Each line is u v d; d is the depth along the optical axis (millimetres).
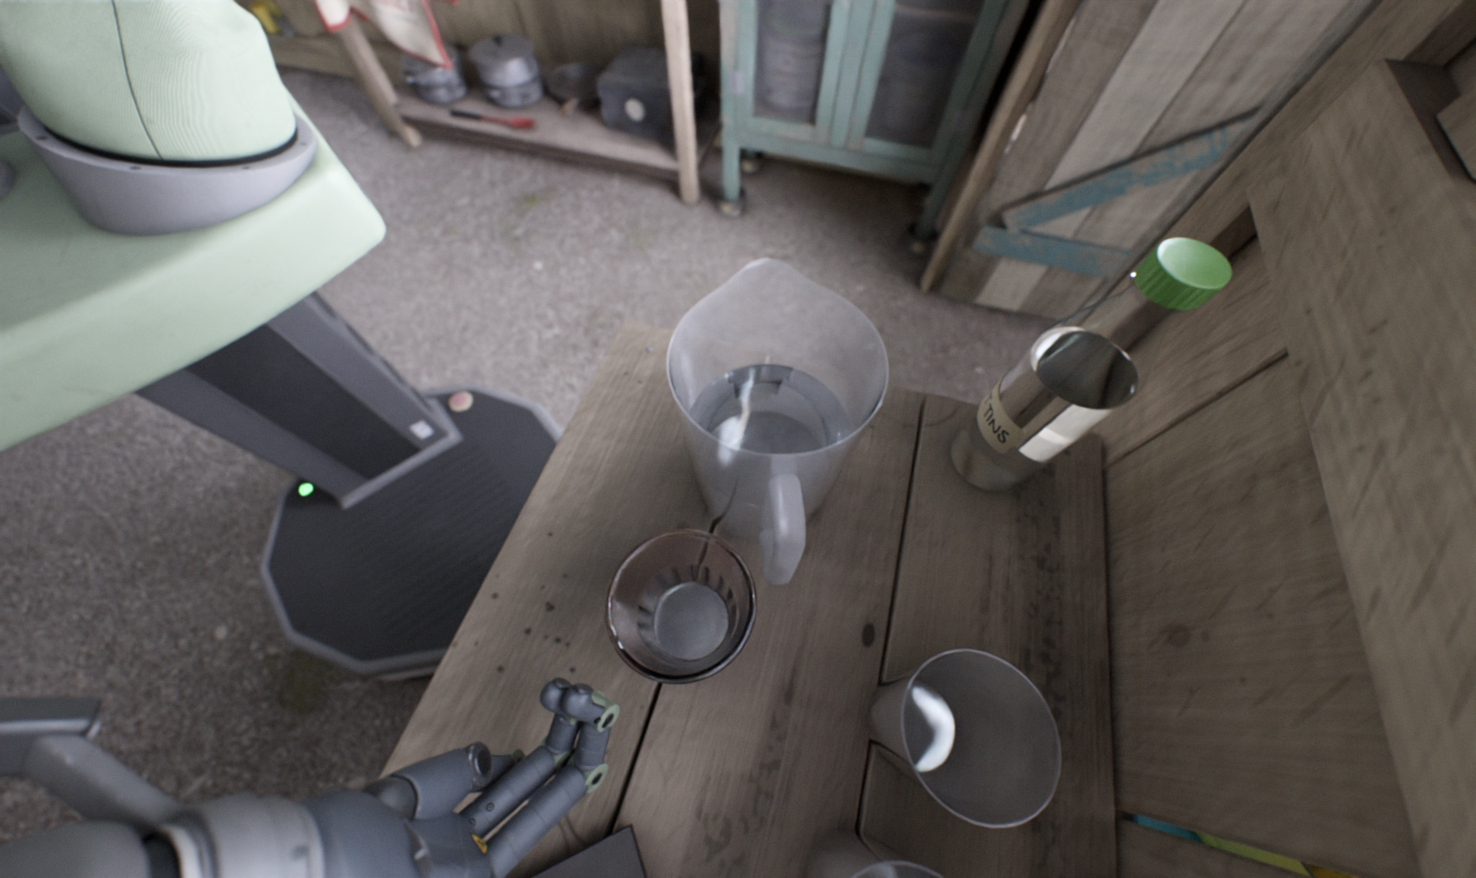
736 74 1432
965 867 309
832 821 320
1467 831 155
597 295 1644
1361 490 210
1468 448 180
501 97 1826
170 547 1246
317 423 858
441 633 910
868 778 331
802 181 1922
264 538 1258
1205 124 1049
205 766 1034
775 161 1977
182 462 1353
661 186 1902
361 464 980
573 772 261
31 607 1177
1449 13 237
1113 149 1135
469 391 1152
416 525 1002
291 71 2252
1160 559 352
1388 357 213
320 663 1126
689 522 411
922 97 1365
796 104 1560
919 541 405
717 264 1713
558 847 312
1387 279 222
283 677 1112
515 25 1932
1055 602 383
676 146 1761
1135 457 408
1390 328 216
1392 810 198
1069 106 1089
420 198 1857
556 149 1818
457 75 1843
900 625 375
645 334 501
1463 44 244
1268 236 294
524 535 404
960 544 404
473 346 1543
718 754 337
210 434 1394
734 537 406
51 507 1292
